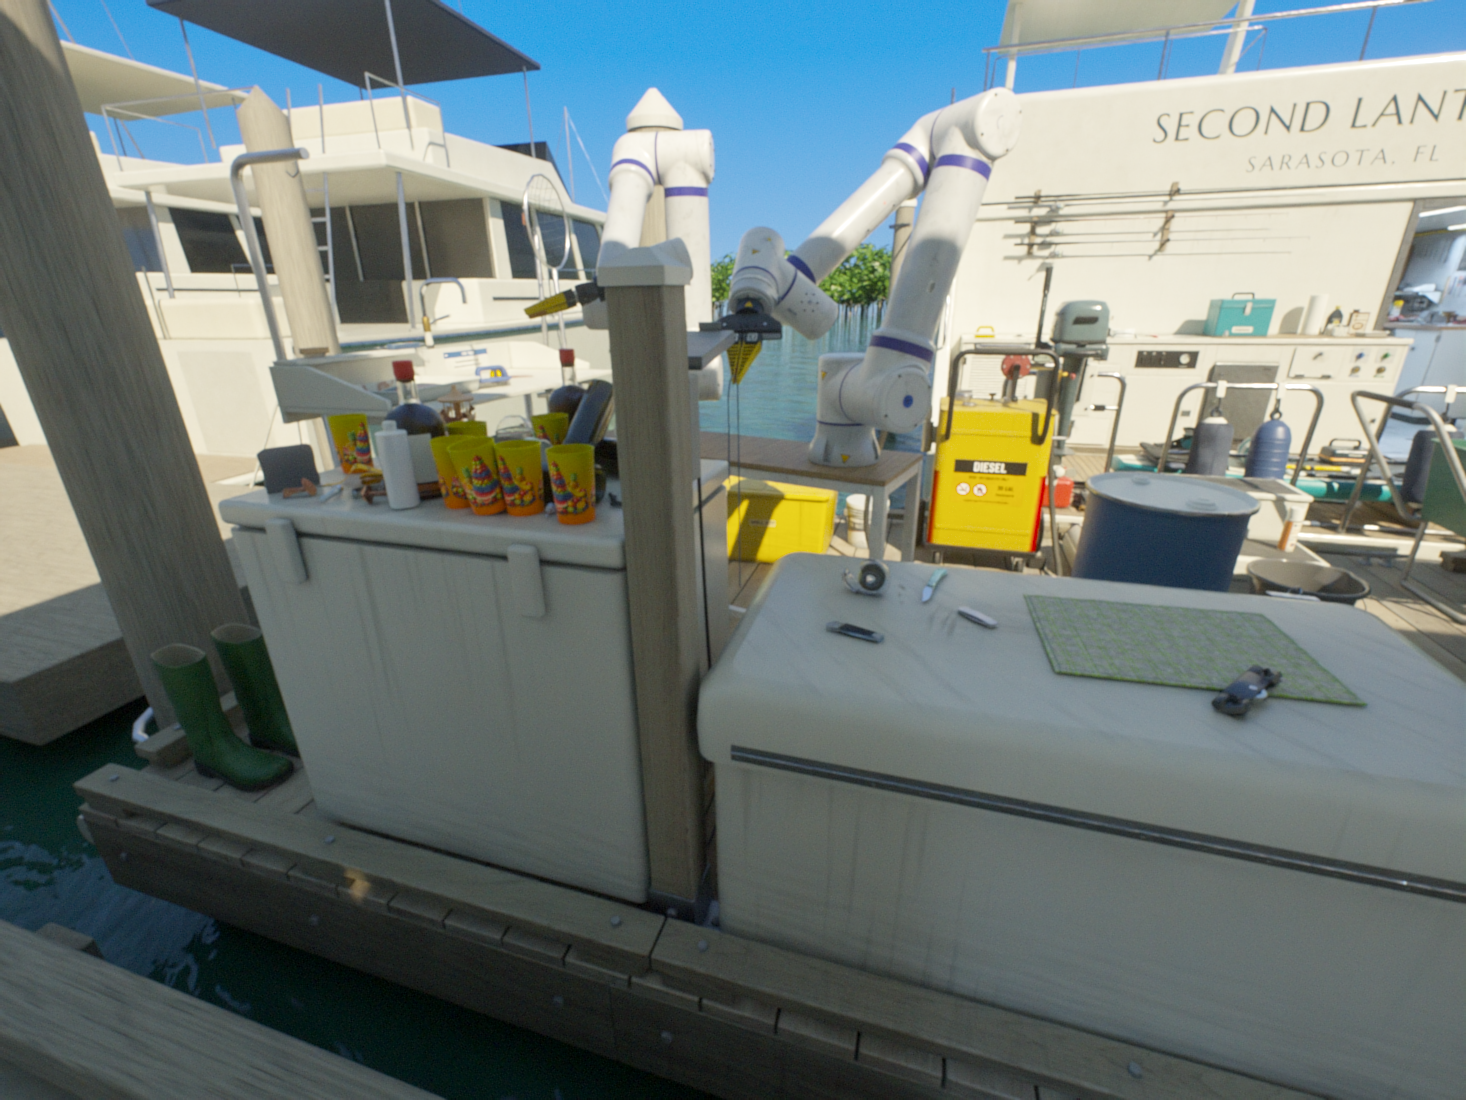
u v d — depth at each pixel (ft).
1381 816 2.633
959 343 18.262
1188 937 3.161
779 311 4.532
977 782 3.122
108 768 5.515
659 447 3.076
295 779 5.727
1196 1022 3.317
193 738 5.615
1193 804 2.844
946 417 9.106
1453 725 3.005
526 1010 4.467
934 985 3.766
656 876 4.131
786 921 3.945
